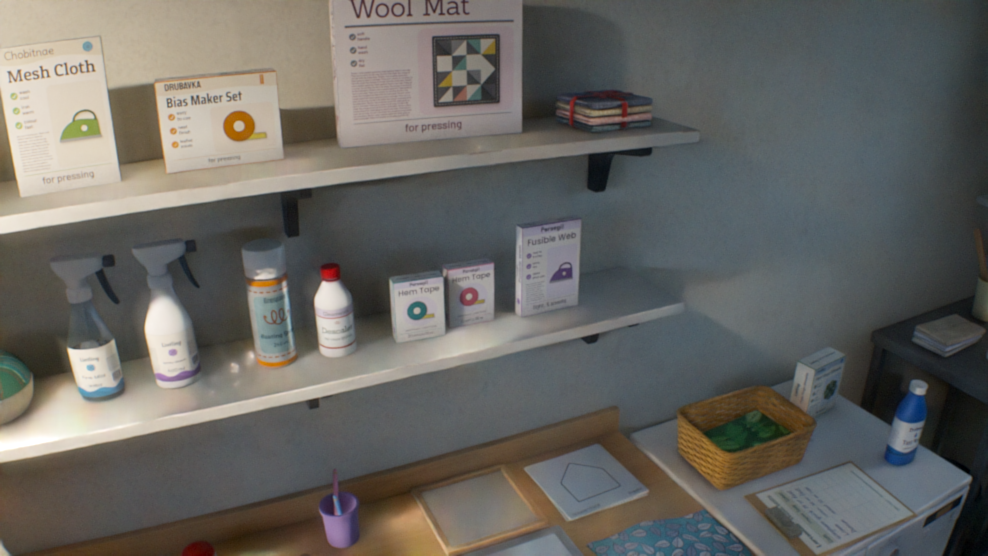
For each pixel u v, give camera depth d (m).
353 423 1.427
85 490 1.228
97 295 1.130
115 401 1.068
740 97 1.565
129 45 1.025
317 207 1.245
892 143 1.854
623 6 1.363
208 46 1.077
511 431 1.609
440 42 1.132
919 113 1.867
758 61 1.553
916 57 1.787
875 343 2.091
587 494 1.498
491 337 1.275
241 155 1.049
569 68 1.361
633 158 1.496
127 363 1.177
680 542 1.370
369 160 1.065
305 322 1.309
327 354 1.204
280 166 1.040
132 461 1.251
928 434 2.536
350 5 1.064
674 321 1.710
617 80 1.415
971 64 1.910
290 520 1.416
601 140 1.195
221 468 1.334
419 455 1.524
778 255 1.793
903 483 1.515
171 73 1.067
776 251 1.785
